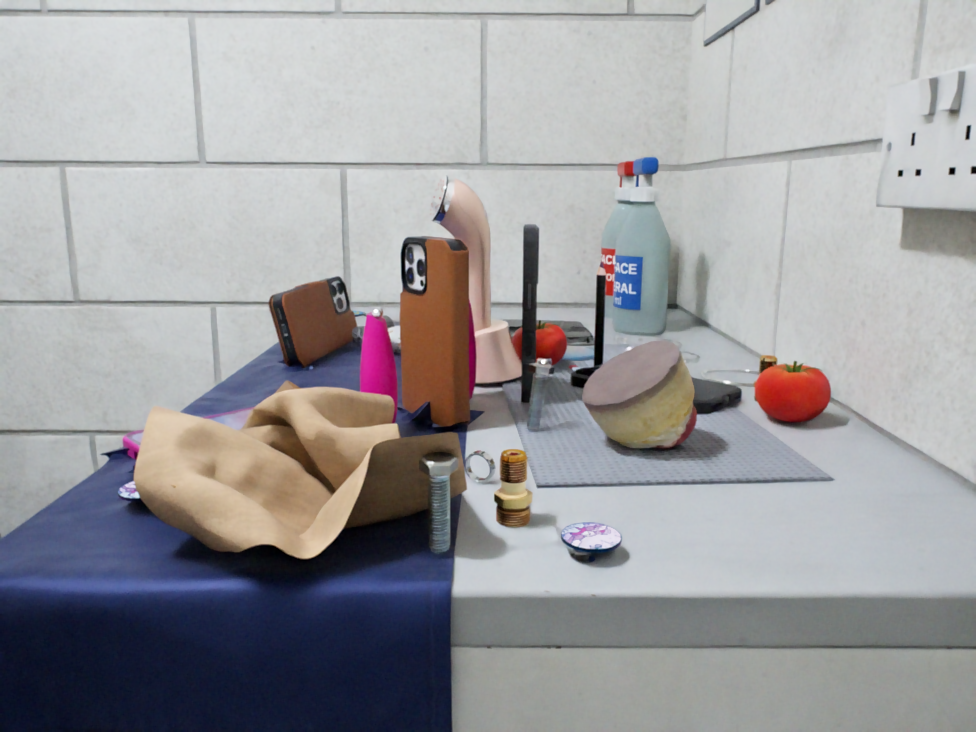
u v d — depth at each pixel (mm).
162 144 1197
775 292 821
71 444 1302
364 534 418
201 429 410
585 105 1188
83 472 1313
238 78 1177
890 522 439
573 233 1231
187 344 1266
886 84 592
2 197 1213
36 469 1311
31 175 1206
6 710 366
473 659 367
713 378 776
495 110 1189
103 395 1284
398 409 644
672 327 1067
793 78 774
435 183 1212
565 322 1077
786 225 790
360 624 357
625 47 1170
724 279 998
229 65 1173
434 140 1198
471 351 672
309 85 1180
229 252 1234
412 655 359
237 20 1159
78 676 364
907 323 561
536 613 362
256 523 359
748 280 906
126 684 363
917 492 483
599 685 371
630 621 364
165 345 1266
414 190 1215
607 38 1168
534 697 372
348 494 381
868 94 620
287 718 366
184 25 1160
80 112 1186
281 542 355
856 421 632
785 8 796
